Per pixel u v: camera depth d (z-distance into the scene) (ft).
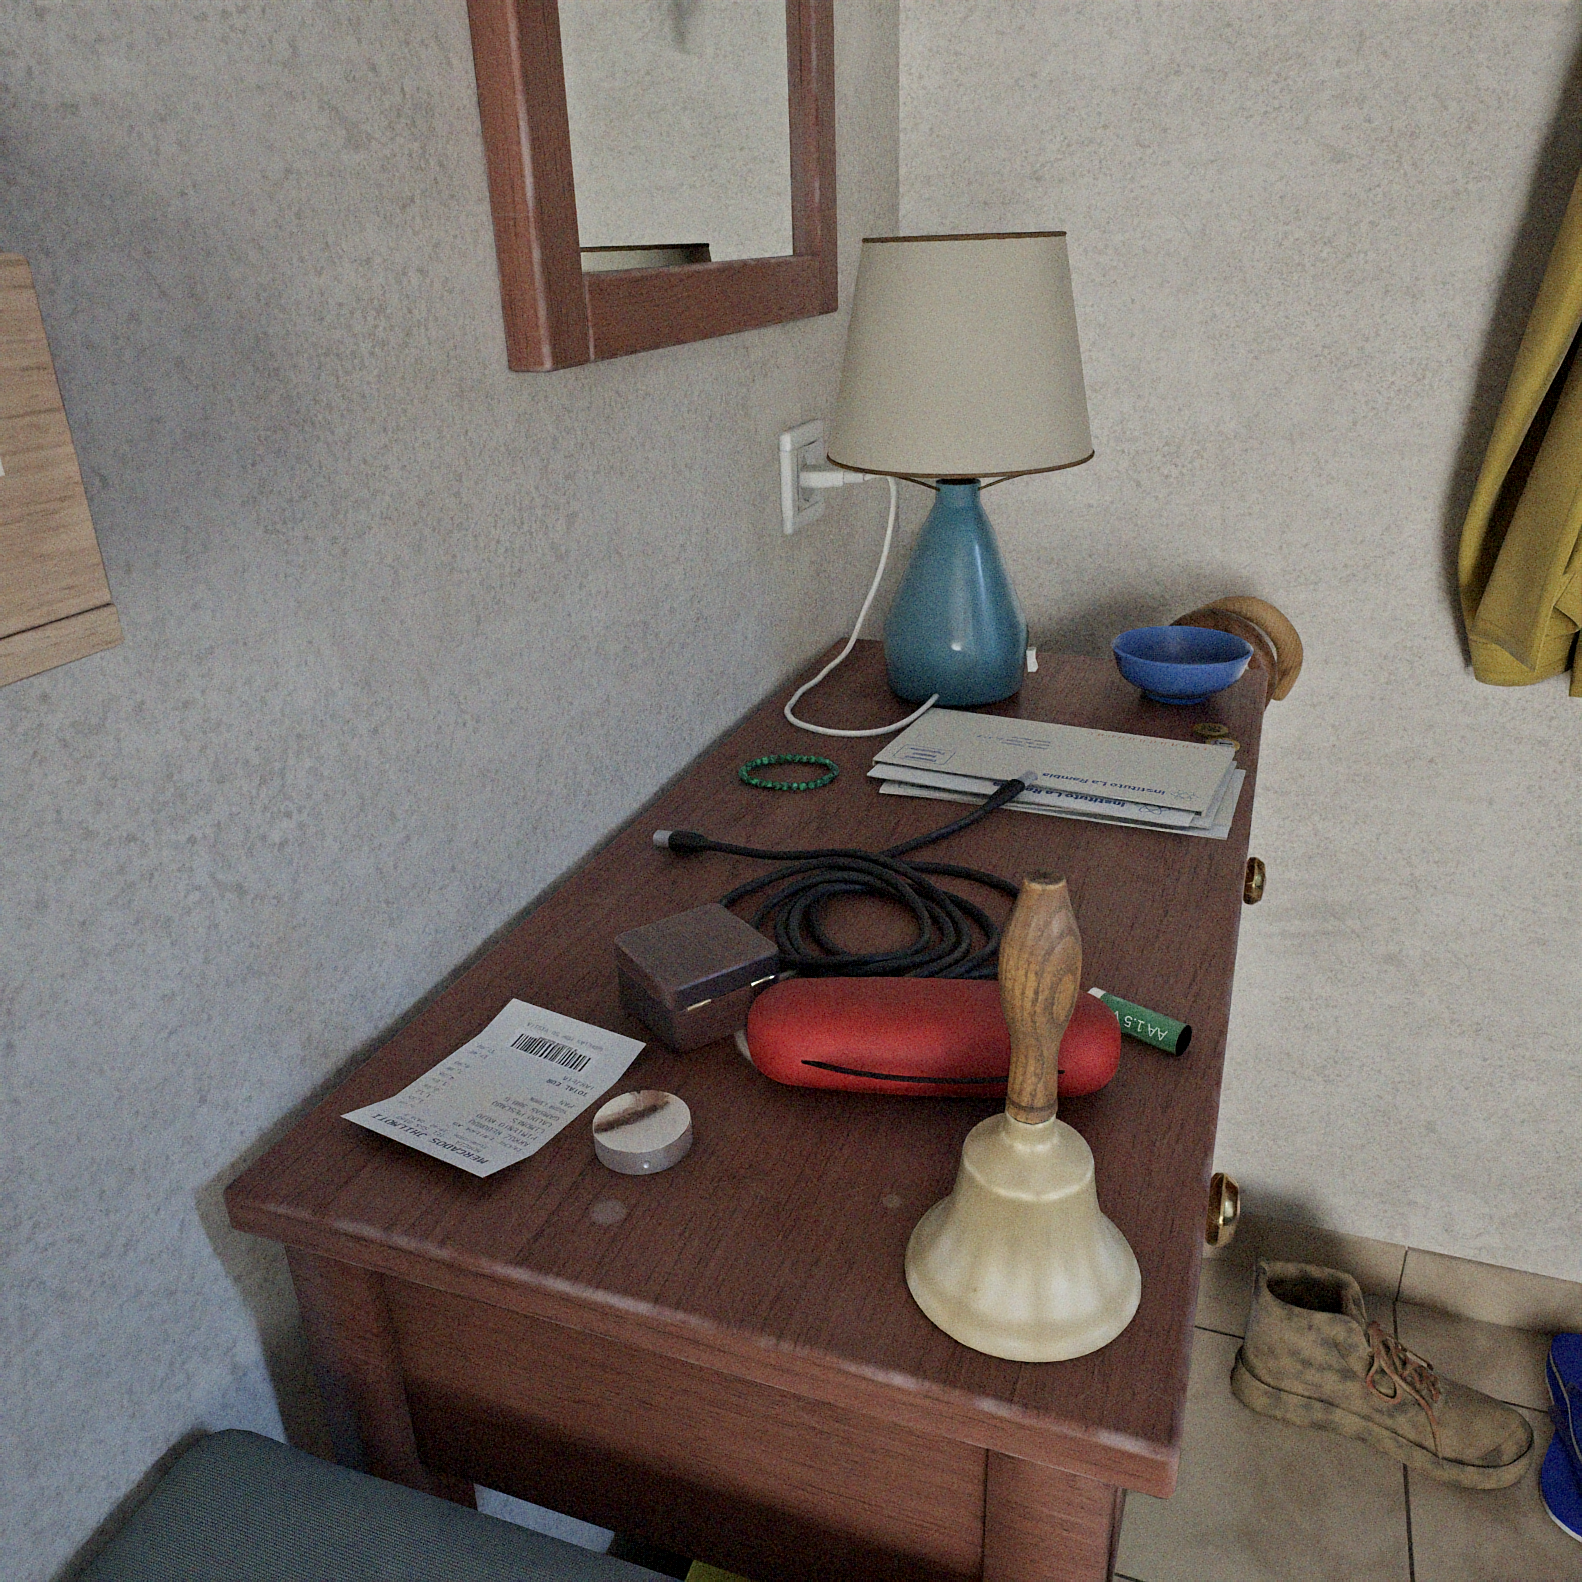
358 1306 1.733
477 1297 1.569
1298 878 4.475
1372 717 4.178
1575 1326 4.735
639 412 2.626
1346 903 4.448
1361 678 4.143
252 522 1.674
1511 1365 4.678
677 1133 1.693
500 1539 1.552
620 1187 1.655
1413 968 4.453
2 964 1.406
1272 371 3.891
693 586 2.966
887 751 2.910
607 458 2.525
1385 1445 4.340
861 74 3.625
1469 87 3.457
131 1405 1.652
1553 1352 4.586
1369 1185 4.838
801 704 3.315
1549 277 3.220
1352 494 3.944
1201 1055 1.874
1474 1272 4.797
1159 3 3.632
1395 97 3.523
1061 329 2.864
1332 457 3.924
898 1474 1.519
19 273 1.069
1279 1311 4.333
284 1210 1.645
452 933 2.210
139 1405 1.665
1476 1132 4.604
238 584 1.664
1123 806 2.619
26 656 1.115
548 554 2.361
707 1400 1.591
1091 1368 1.370
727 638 3.187
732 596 3.186
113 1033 1.558
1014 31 3.786
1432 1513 4.159
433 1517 1.581
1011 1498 1.430
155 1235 1.657
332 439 1.796
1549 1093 4.453
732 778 2.881
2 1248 1.447
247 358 1.634
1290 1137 4.878
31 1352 1.499
